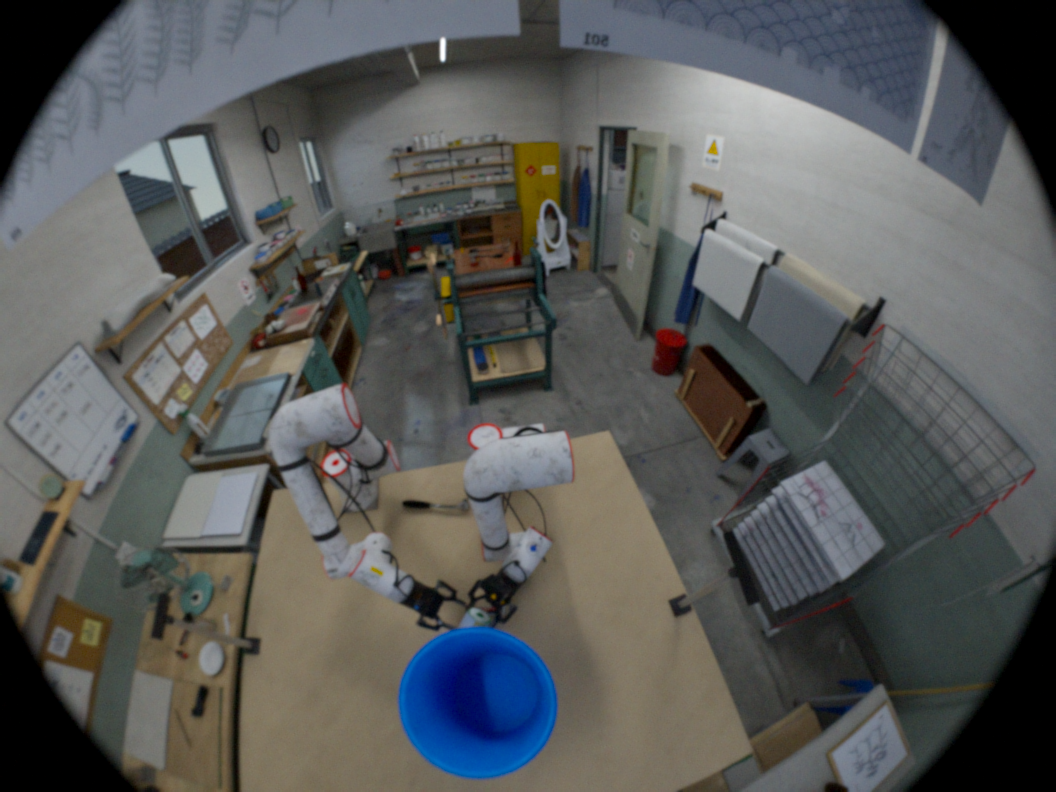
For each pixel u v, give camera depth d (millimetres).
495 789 493
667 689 661
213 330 1699
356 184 4228
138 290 1007
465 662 737
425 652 540
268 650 718
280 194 2622
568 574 950
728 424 2089
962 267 609
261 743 494
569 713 644
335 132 3614
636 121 2549
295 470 679
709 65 259
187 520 1113
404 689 479
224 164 1741
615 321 3646
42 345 535
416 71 2911
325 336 2545
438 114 3826
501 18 185
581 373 3016
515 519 1103
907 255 839
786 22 202
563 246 4595
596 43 236
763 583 1402
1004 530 465
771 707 1014
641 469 2236
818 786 420
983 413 601
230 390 1778
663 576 914
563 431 719
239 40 145
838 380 1357
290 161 2772
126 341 998
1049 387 328
